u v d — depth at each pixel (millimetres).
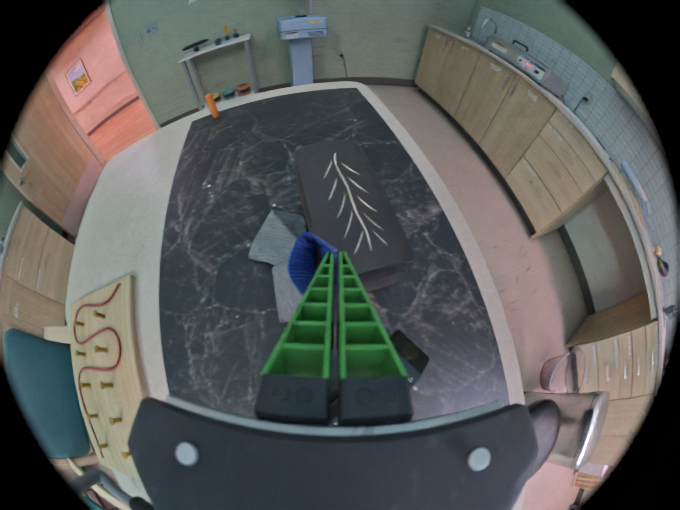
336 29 1248
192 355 195
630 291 490
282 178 286
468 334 212
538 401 415
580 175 630
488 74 960
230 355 199
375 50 1520
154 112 1388
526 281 1089
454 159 1465
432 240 256
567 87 538
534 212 1102
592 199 788
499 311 223
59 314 686
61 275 782
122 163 326
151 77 1025
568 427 344
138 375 168
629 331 326
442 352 205
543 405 383
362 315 86
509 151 1150
